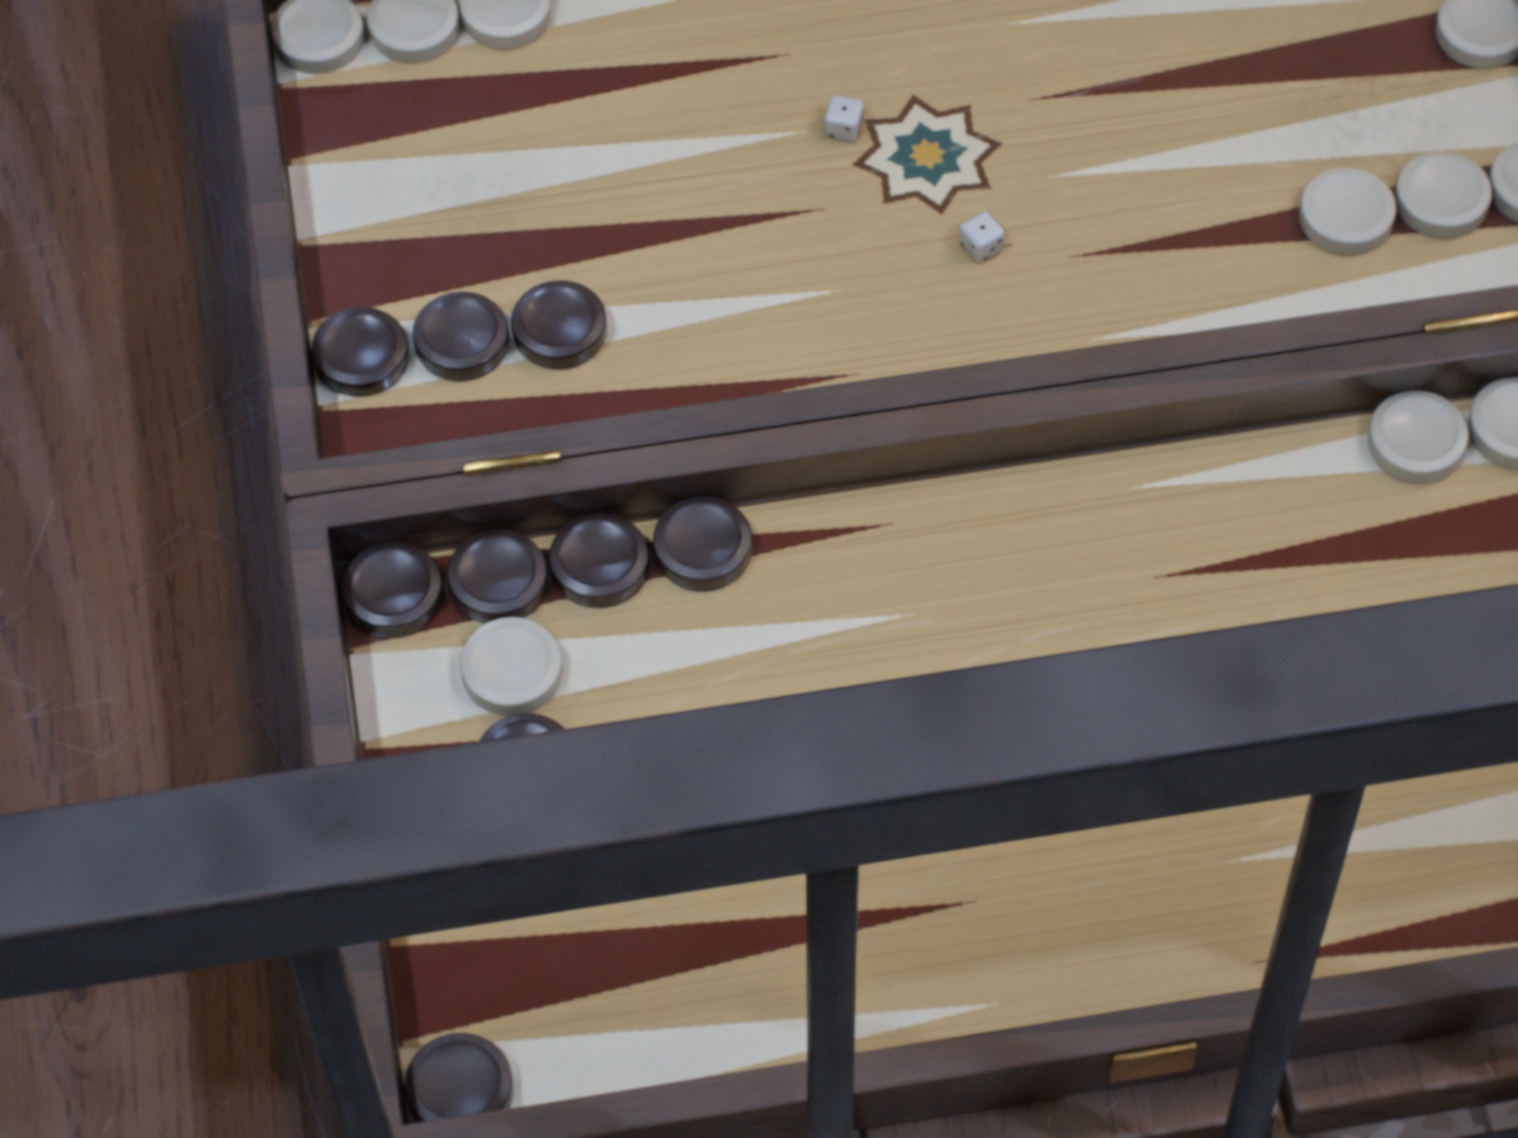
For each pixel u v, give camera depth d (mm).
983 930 1045
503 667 1083
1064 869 1055
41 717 1093
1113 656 758
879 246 1171
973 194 1181
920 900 1050
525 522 1110
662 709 1084
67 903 731
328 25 1210
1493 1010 1025
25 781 1082
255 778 745
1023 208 1178
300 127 1197
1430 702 752
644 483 1102
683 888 760
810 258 1169
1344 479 1124
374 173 1187
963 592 1104
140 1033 1040
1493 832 1060
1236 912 1048
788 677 1089
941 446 1113
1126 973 1038
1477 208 1167
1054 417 1111
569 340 1144
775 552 1111
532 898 752
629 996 1035
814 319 1156
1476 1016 1027
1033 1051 1003
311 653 1070
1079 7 1221
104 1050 1037
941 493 1122
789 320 1156
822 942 818
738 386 1143
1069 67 1208
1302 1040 1020
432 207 1180
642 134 1195
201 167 1200
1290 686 754
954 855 1058
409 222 1177
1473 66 1206
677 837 739
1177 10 1220
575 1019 1032
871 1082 998
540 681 1079
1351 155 1188
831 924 809
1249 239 1171
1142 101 1200
